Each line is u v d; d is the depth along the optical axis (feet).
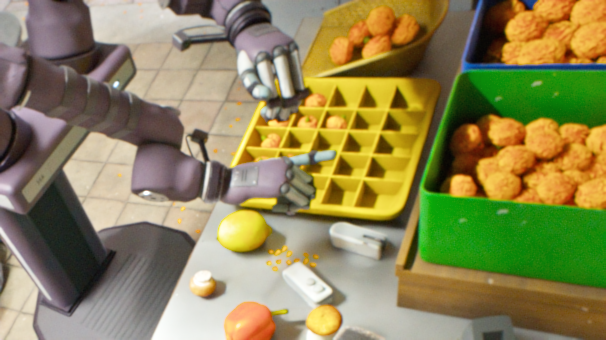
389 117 3.939
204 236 4.047
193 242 6.504
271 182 2.976
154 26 10.273
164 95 9.250
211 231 4.049
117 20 10.747
